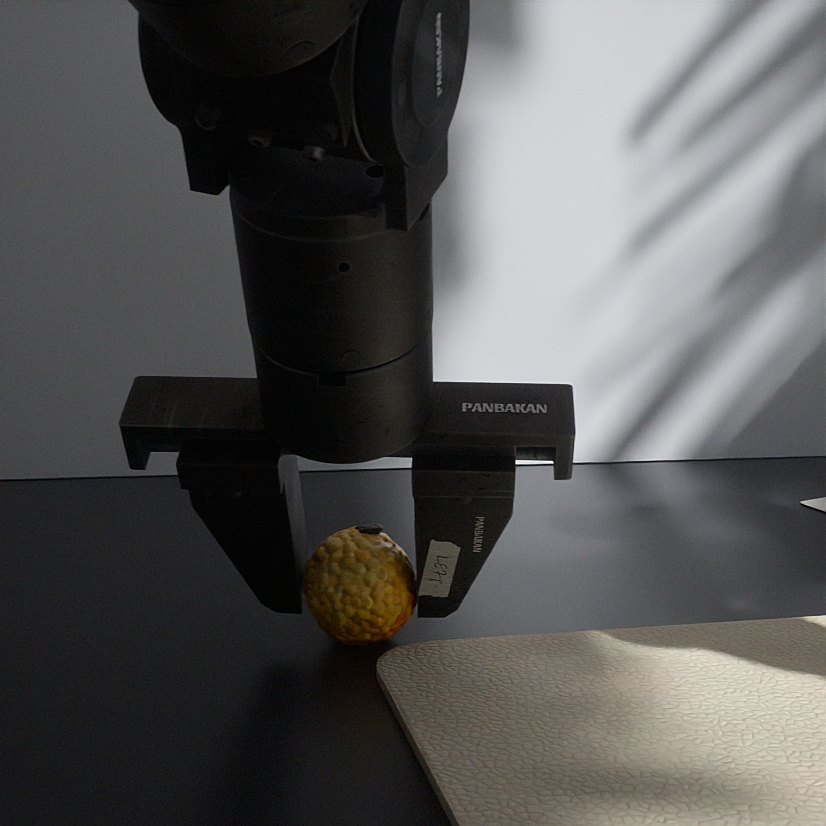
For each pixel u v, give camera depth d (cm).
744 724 37.7
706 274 76.2
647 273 75.3
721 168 75.2
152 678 41.2
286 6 24.5
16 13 64.1
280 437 37.8
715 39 73.5
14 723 37.4
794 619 47.5
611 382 76.1
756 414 78.9
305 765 35.2
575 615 48.5
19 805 32.5
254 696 39.9
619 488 70.3
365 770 35.0
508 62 70.8
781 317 78.0
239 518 41.7
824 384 79.7
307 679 41.4
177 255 68.3
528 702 39.0
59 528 59.1
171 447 40.3
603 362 75.7
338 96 27.9
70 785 33.6
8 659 42.5
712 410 78.1
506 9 70.2
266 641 44.8
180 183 67.6
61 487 67.2
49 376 67.9
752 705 39.2
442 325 72.8
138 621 46.6
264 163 33.6
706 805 32.6
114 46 65.5
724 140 74.9
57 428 68.5
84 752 35.6
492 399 39.6
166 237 68.0
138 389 40.4
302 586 45.0
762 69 74.6
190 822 31.8
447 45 30.8
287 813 32.4
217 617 47.2
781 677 41.6
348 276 32.7
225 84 28.8
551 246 73.5
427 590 43.6
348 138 29.6
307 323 33.8
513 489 39.1
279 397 36.5
